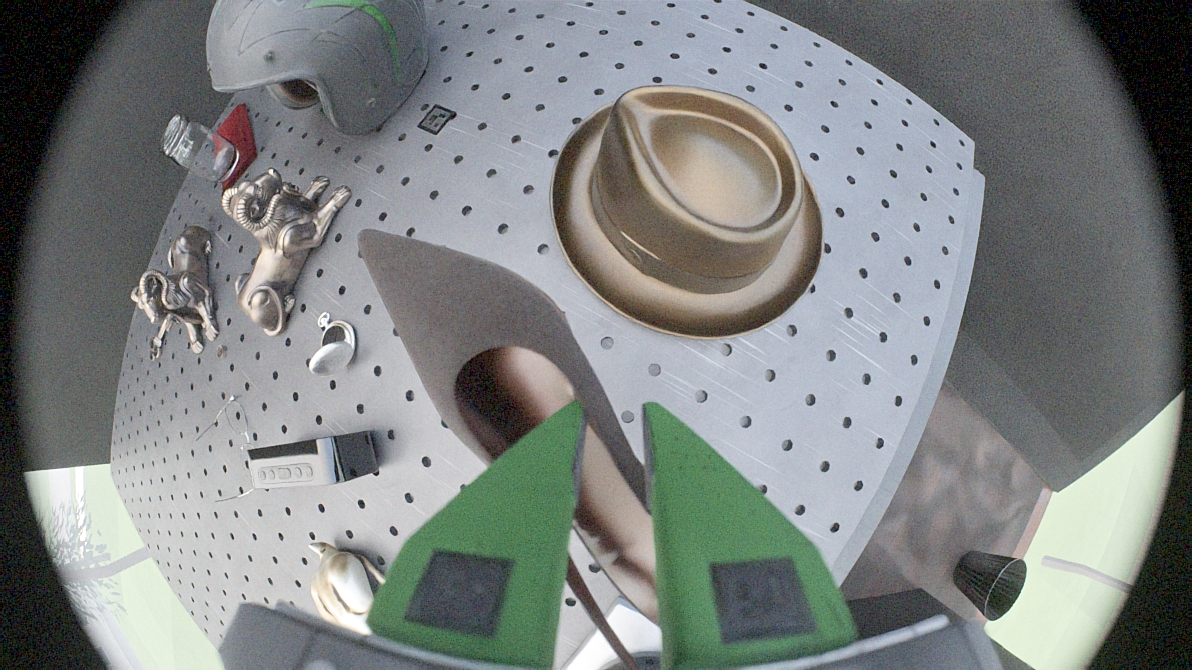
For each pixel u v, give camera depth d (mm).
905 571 1049
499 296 140
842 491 328
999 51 484
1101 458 737
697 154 263
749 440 343
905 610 907
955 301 336
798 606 54
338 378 384
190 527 391
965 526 1035
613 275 366
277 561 377
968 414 1085
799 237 351
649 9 401
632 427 353
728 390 349
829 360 353
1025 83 483
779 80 376
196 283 386
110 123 299
